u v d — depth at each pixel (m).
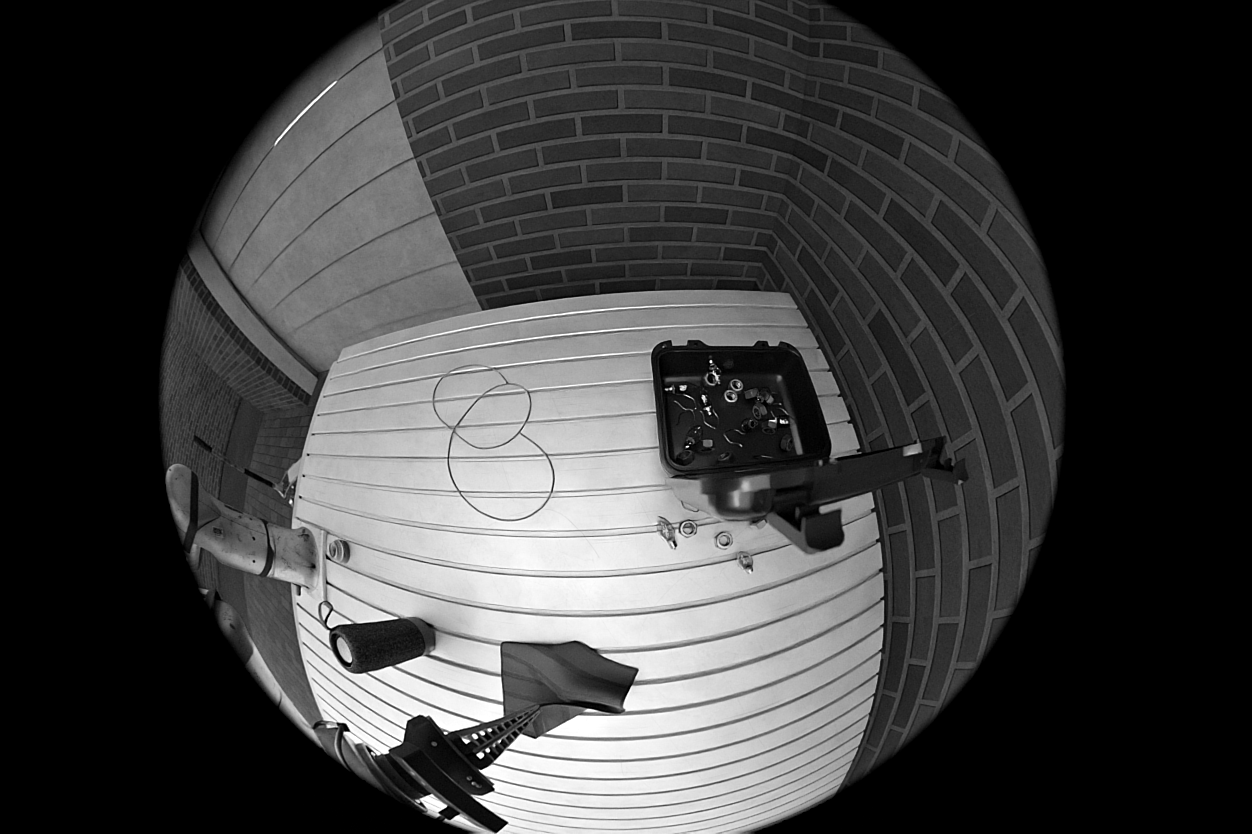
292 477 1.100
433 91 0.302
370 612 0.289
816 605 0.290
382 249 0.990
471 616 0.313
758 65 0.276
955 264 0.173
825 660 0.231
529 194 0.669
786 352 0.429
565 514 0.393
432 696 0.221
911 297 0.308
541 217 0.745
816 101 0.293
